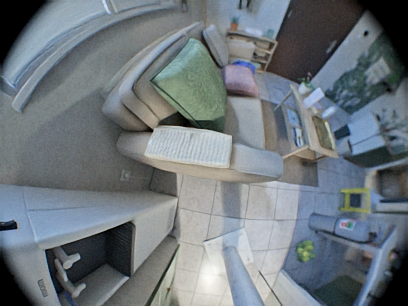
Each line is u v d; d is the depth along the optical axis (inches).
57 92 4.59
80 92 8.12
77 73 6.21
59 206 4.21
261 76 50.69
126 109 10.44
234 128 20.89
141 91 8.96
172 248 23.72
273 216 30.71
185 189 34.64
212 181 35.05
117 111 9.90
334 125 40.77
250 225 30.50
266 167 12.17
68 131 8.11
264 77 50.48
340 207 27.29
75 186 10.15
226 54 23.54
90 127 12.06
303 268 21.97
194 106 11.43
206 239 29.97
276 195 32.65
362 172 29.79
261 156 12.55
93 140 13.27
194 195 34.02
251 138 20.31
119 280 6.50
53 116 5.17
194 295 22.77
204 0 15.61
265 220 30.58
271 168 12.11
